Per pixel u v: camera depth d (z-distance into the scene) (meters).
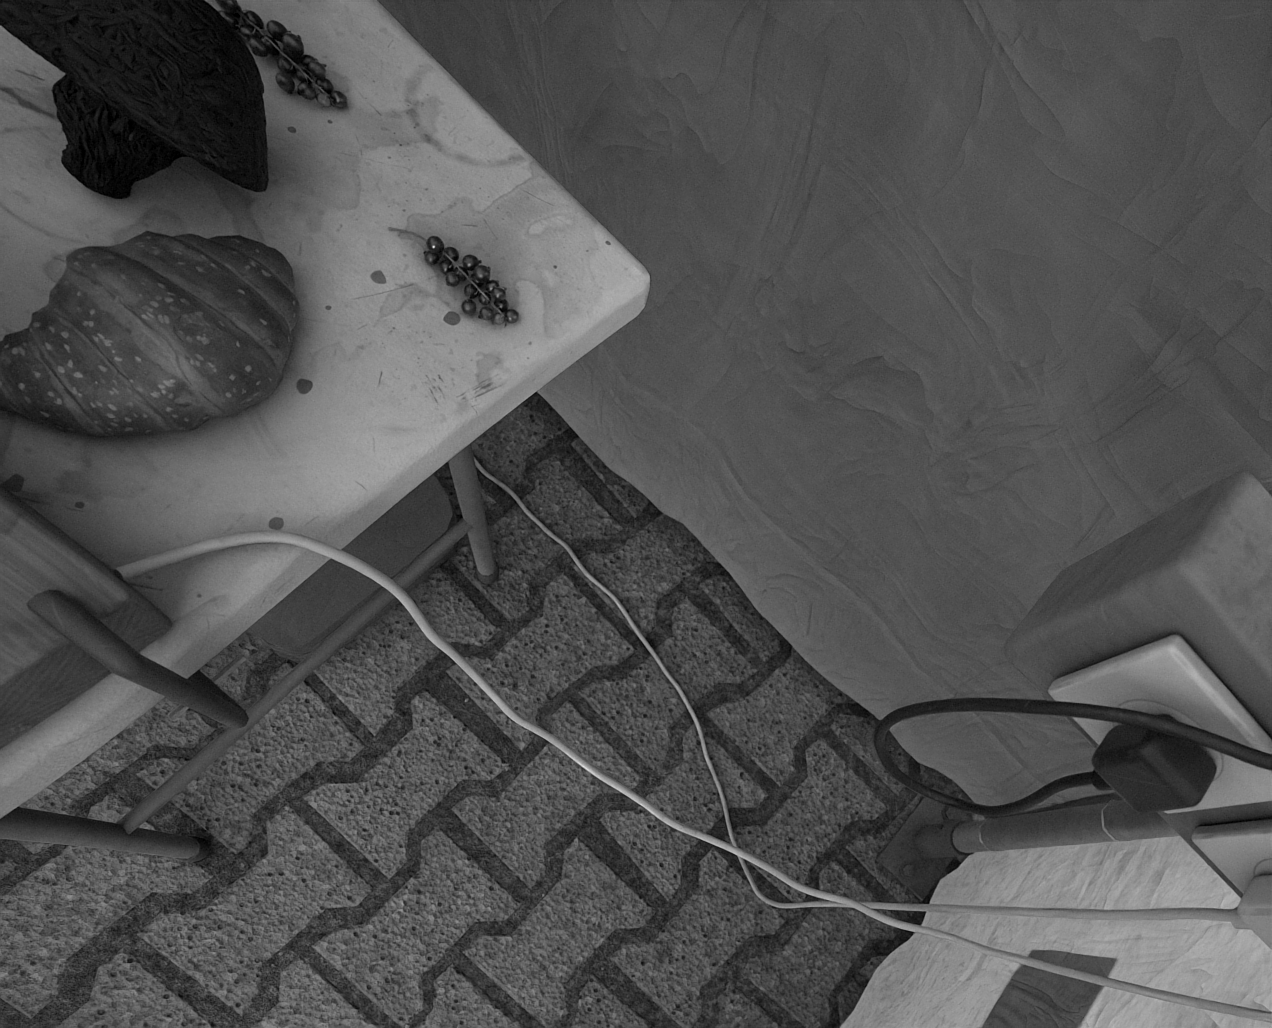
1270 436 0.559
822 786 1.276
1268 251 0.459
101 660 0.310
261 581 0.393
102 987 0.845
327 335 0.419
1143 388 0.578
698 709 1.215
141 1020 0.855
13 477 0.351
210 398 0.368
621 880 1.126
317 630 0.942
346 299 0.426
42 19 0.329
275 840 0.944
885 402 0.763
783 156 0.603
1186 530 0.309
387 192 0.444
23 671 0.308
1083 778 0.385
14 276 0.364
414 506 1.012
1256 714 0.322
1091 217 0.506
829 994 1.225
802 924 1.227
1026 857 1.119
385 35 0.457
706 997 1.149
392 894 0.996
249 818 0.935
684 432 1.006
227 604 0.383
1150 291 0.524
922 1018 0.991
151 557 0.357
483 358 0.456
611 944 1.107
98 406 0.347
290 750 0.967
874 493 0.878
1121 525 0.697
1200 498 0.325
